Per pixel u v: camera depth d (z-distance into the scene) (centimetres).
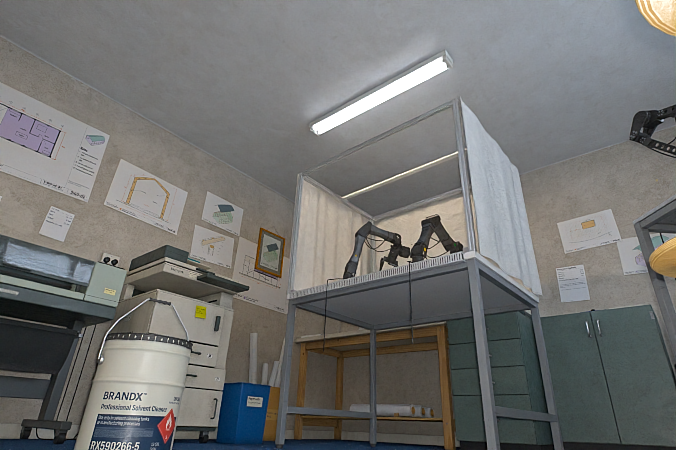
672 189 315.9
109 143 314.4
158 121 347.6
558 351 287.0
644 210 322.6
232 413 264.4
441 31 259.9
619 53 270.4
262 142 368.8
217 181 387.4
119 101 327.2
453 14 249.0
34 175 268.7
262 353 377.0
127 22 261.6
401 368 405.3
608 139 349.2
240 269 381.8
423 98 313.1
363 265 347.4
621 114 321.5
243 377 354.5
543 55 273.8
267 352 381.8
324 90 309.0
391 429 388.5
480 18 250.8
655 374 249.6
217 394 260.2
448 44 268.5
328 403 427.1
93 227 289.6
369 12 249.7
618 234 327.6
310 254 298.5
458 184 421.0
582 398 268.3
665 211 149.9
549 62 278.8
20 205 258.7
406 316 297.0
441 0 241.1
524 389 265.7
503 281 215.6
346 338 378.7
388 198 451.4
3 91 267.4
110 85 311.8
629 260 316.4
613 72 284.7
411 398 387.3
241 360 357.4
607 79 290.4
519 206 275.6
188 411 242.8
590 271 330.9
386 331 349.7
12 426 228.0
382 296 253.7
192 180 365.5
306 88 307.8
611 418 255.1
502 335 286.8
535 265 259.9
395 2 243.2
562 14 246.6
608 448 255.3
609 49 267.8
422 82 298.7
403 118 334.1
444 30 259.2
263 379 362.3
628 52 269.4
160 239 327.1
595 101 310.0
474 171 219.9
